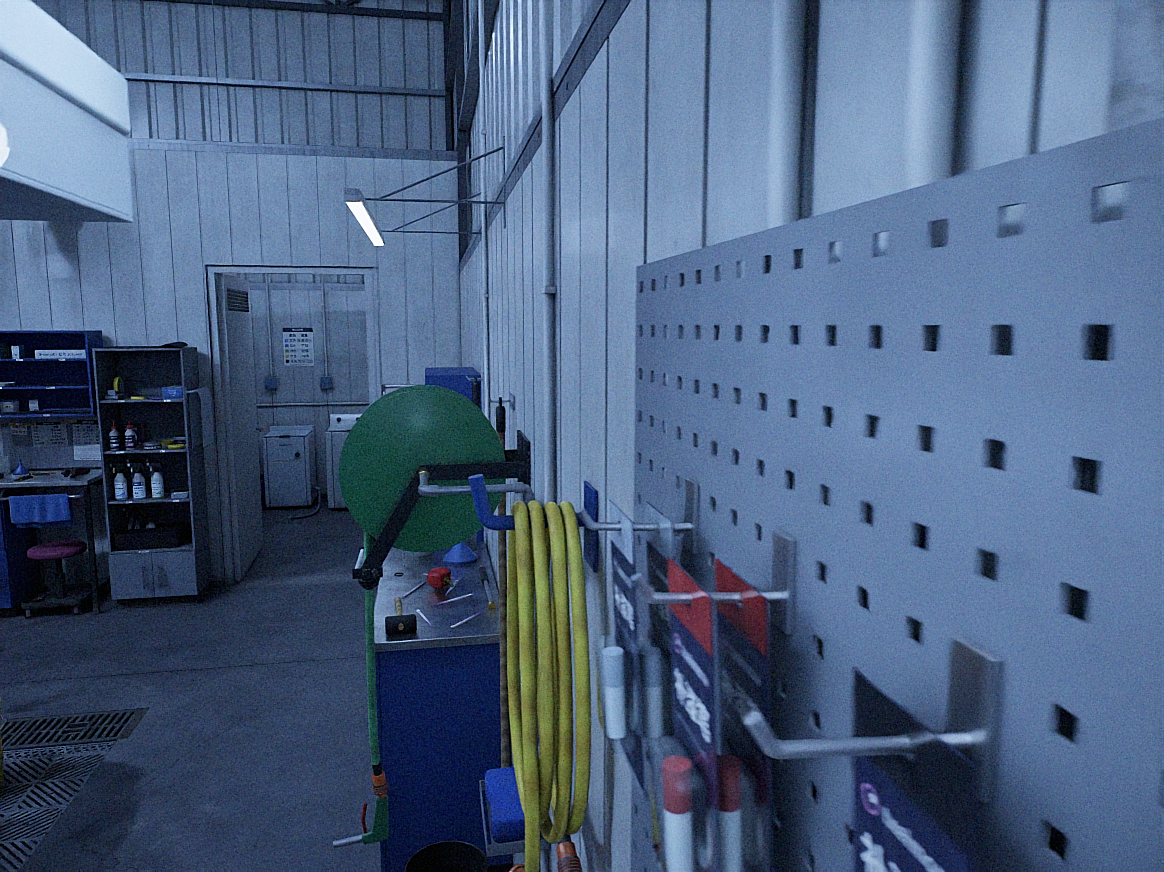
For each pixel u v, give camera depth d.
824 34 0.468
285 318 8.314
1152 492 0.208
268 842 2.877
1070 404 0.234
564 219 1.359
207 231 5.372
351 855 2.807
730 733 0.452
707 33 0.664
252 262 5.450
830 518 0.377
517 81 2.660
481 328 3.544
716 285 0.518
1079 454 0.231
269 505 8.037
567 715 1.084
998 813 0.269
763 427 0.451
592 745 1.229
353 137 8.281
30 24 0.309
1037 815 0.251
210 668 4.336
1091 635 0.229
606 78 1.024
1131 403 0.214
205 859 2.785
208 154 5.311
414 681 2.503
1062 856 0.304
